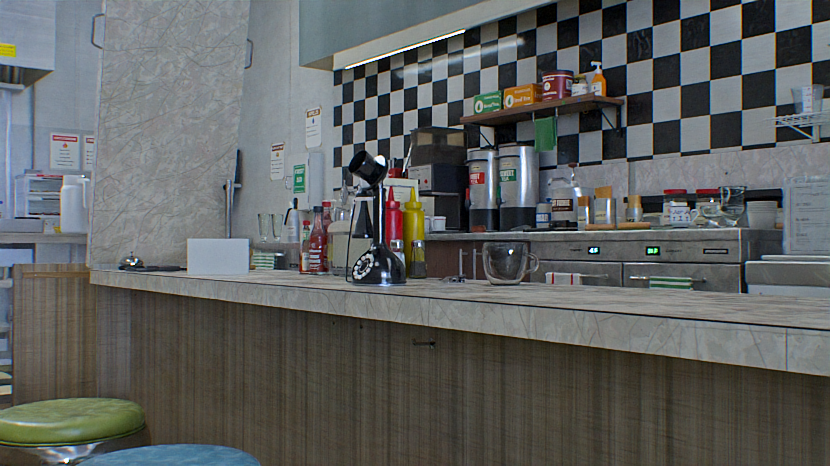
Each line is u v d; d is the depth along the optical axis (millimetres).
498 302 1209
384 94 5269
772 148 3185
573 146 3998
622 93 3766
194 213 3026
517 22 4314
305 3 5534
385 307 1437
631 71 3728
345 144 5631
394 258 1714
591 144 3909
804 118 3091
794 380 989
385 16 4791
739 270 2565
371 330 1704
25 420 1963
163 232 2969
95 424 1972
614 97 3805
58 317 3873
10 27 5291
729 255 2594
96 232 2827
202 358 2391
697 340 945
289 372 1979
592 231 3026
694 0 3472
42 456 1909
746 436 1038
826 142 3027
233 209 7041
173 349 2570
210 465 1555
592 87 3750
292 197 5961
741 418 1044
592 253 3035
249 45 6828
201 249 2336
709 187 3401
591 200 3604
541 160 4167
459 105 4679
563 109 3890
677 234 2736
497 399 1401
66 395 3892
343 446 1785
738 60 3308
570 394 1271
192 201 3013
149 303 2744
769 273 2477
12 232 3862
